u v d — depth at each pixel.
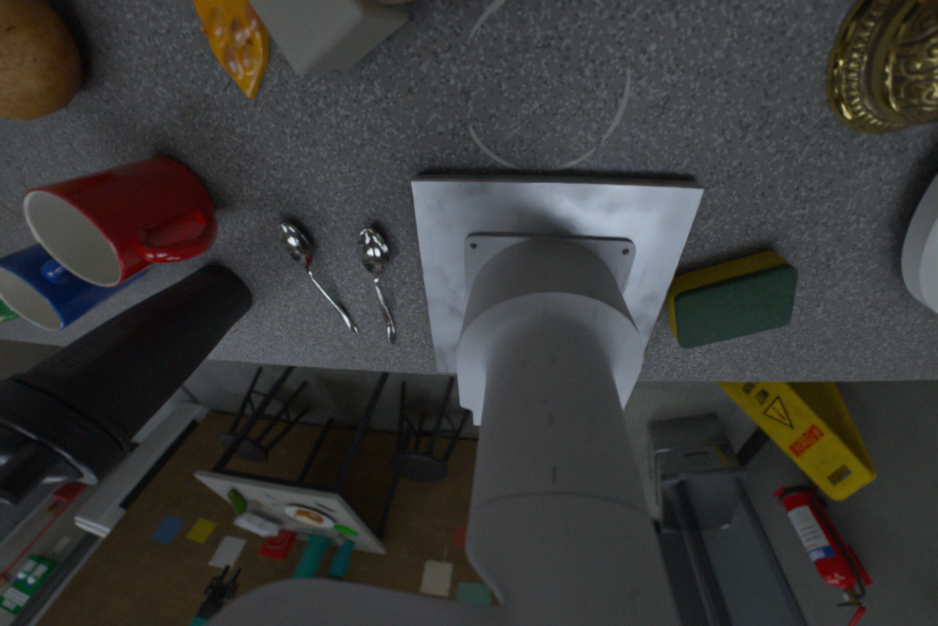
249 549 1.578
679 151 0.207
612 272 0.244
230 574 1.479
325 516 1.269
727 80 0.179
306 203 0.263
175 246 0.213
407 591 1.413
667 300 0.268
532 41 0.182
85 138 0.249
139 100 0.225
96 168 0.265
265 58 0.199
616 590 0.087
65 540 2.382
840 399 1.124
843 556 1.057
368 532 1.355
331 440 2.126
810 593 1.265
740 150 0.200
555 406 0.142
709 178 0.214
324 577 1.470
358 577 1.468
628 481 0.121
